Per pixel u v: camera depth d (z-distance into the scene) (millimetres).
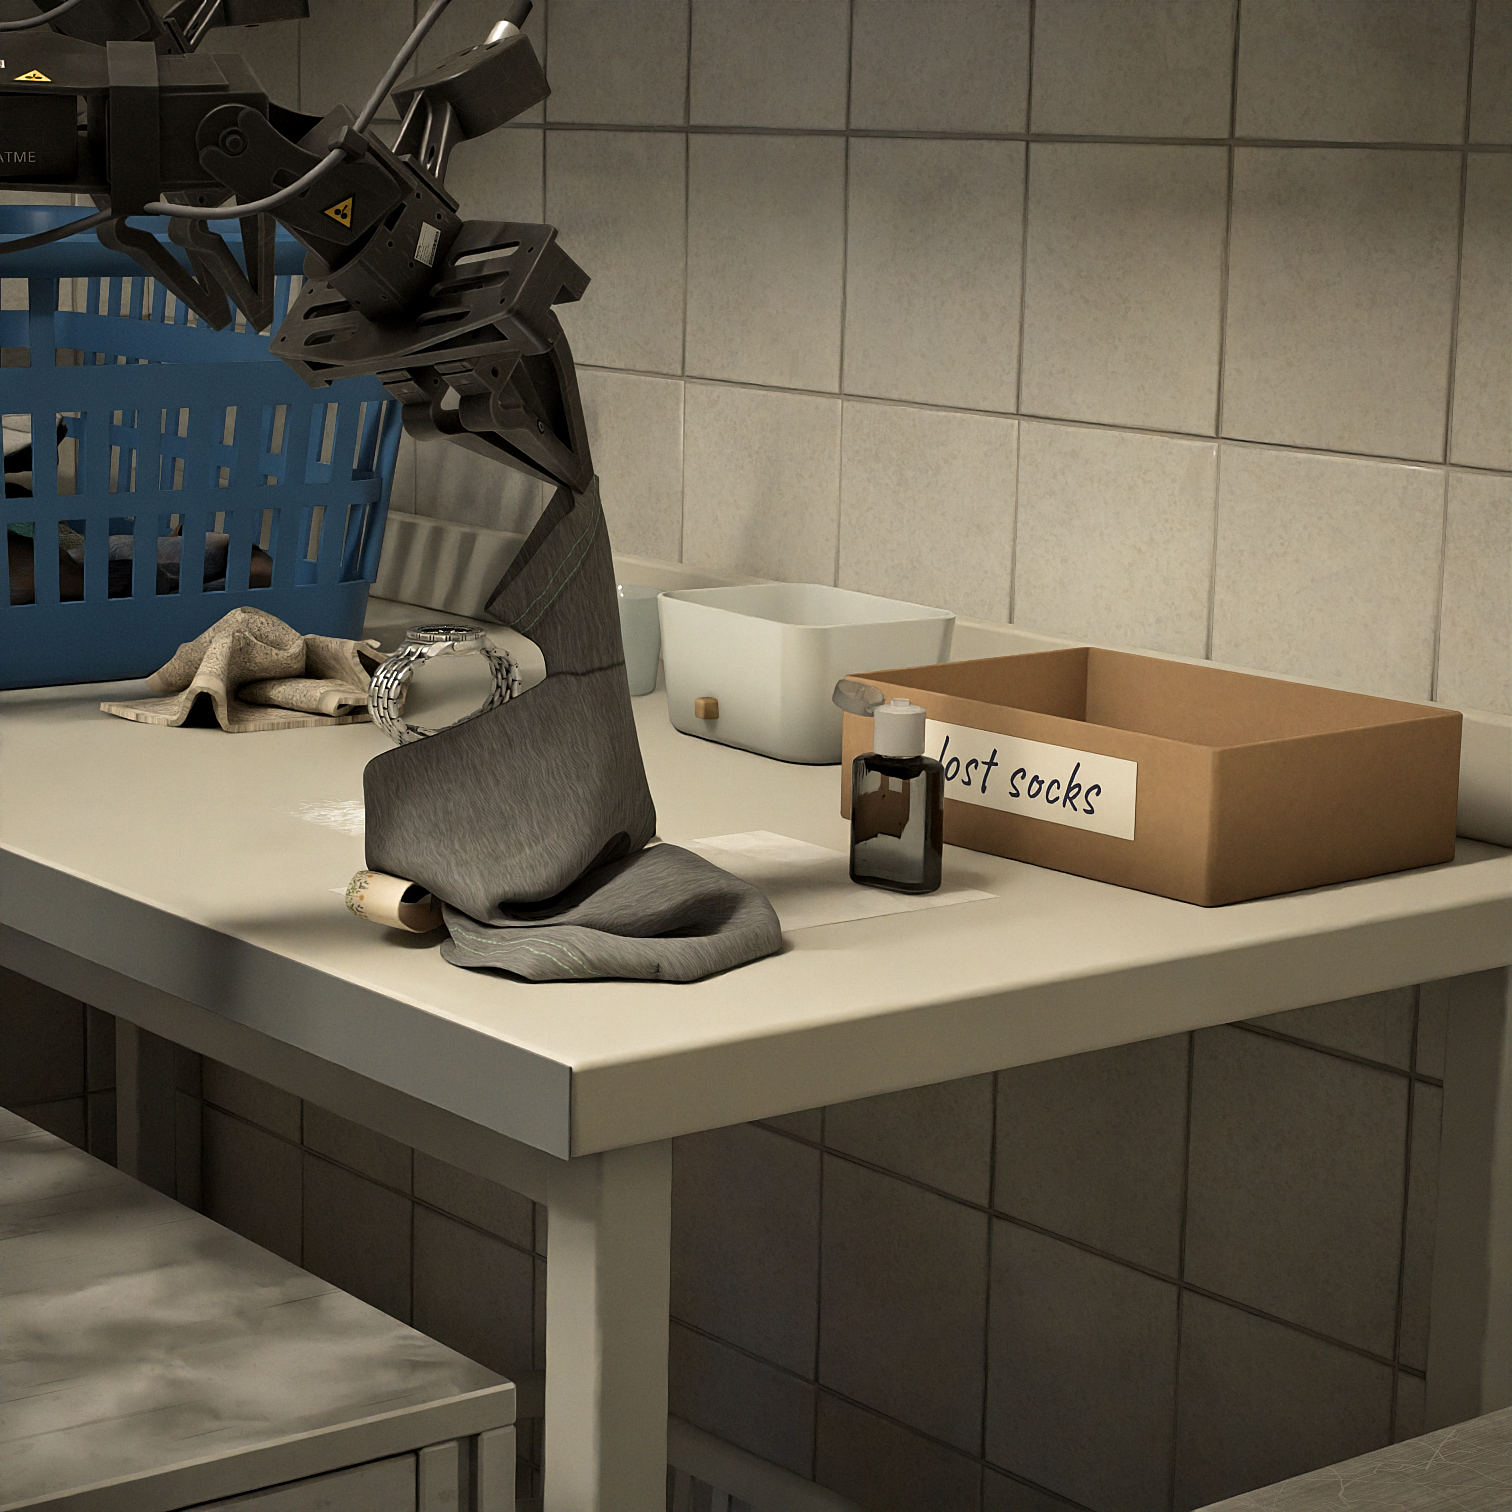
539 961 1331
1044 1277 1964
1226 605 1802
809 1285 2135
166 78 1234
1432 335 1676
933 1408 2053
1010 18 1887
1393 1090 1743
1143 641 1852
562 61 2215
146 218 2376
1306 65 1723
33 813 1634
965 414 1947
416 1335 1269
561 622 1386
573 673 1387
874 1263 2083
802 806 1690
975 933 1431
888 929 1435
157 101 1224
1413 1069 1734
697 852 1577
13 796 1673
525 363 1351
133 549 1999
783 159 2050
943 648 1822
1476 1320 1622
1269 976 1444
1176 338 1811
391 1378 1225
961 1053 1340
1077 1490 1959
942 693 1693
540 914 1393
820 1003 1312
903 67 1959
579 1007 1298
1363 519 1723
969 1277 2015
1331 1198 1784
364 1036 1328
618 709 1397
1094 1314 1934
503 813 1390
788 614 1937
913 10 1948
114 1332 1265
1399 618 1710
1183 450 1815
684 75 2117
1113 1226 1915
